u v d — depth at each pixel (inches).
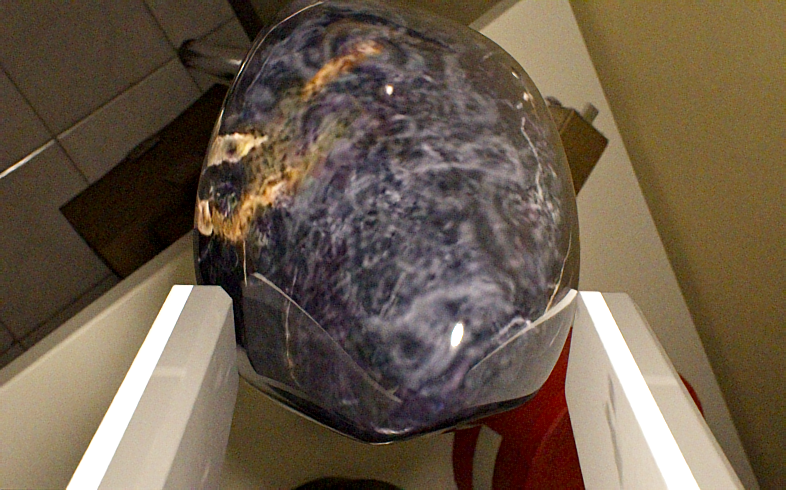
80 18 46.31
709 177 25.54
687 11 22.14
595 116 25.22
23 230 47.40
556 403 23.81
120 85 48.03
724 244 27.00
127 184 45.24
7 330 48.22
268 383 5.49
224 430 5.29
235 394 5.66
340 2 5.68
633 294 28.53
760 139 22.95
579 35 25.08
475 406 4.47
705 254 28.13
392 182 4.75
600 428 4.89
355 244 4.69
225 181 5.44
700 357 30.80
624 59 25.22
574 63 25.23
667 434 4.07
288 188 5.01
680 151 25.84
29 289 48.26
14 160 46.38
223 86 49.20
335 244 4.76
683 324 29.99
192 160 42.60
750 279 27.09
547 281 4.70
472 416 4.55
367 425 4.57
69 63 46.56
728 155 24.30
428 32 5.55
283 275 4.99
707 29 21.99
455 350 4.35
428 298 4.44
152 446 3.96
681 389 4.44
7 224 46.95
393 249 4.59
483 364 4.39
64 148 47.41
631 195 27.48
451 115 5.05
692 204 27.00
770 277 26.26
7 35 44.88
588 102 25.81
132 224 40.48
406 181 4.74
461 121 5.03
